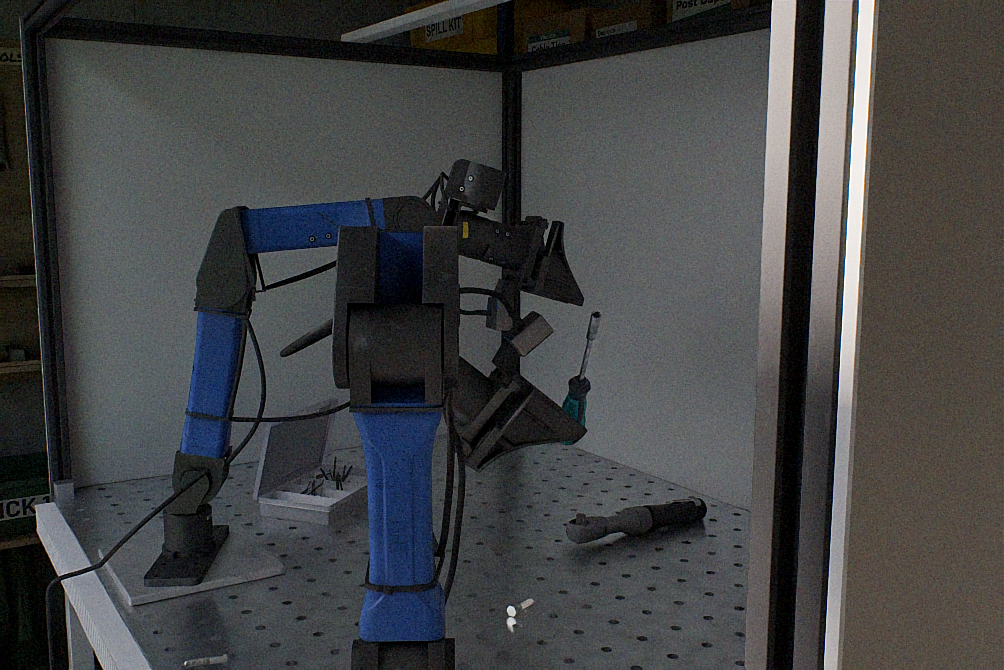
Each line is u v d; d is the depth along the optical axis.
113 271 1.663
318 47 1.780
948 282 0.276
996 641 0.313
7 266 2.750
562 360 1.962
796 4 0.268
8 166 2.693
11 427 2.824
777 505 0.288
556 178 1.933
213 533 1.394
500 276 2.075
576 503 1.601
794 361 0.283
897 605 0.282
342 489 1.595
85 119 1.610
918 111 0.260
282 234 1.259
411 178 1.937
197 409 1.281
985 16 0.270
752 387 1.536
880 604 0.278
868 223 0.255
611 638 1.120
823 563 0.274
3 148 2.684
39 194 1.561
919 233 0.267
